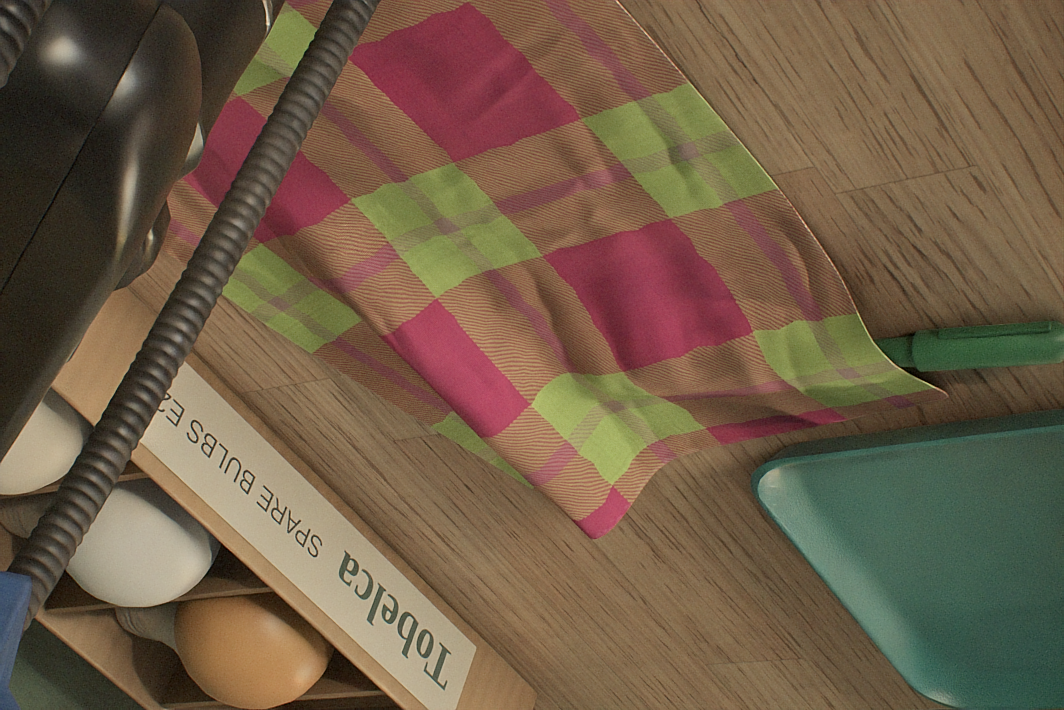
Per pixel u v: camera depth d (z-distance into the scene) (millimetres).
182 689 890
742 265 633
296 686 816
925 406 664
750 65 570
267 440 780
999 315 621
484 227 654
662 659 835
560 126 608
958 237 600
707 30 564
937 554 718
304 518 789
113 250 312
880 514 709
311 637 812
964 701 772
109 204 304
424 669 831
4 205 310
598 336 674
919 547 718
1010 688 764
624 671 852
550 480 706
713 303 649
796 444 690
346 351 728
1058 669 751
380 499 801
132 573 766
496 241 658
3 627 169
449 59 599
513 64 594
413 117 623
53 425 730
